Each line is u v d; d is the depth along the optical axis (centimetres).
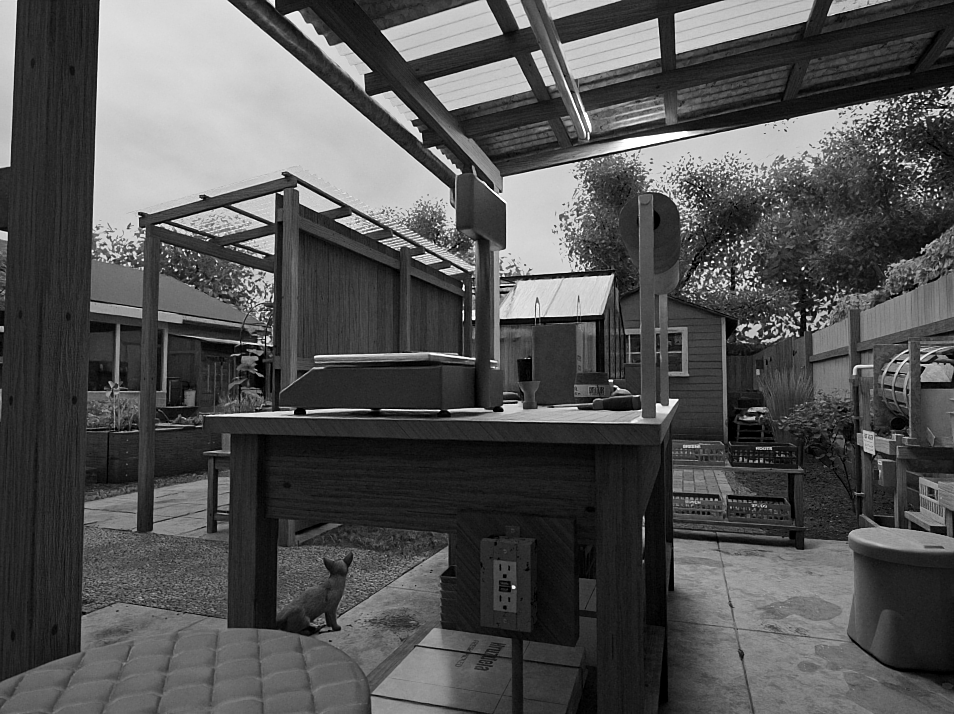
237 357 2023.0
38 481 97.2
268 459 105.7
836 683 188.6
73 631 102.3
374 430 93.4
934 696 180.3
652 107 301.3
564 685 128.6
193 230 442.0
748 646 216.1
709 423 1013.3
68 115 102.9
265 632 71.7
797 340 923.5
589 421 84.8
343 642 219.8
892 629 199.7
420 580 291.5
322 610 228.3
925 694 181.5
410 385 98.9
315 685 59.5
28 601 95.9
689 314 1031.0
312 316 399.1
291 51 214.8
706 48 254.9
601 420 86.0
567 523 85.9
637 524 82.8
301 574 301.2
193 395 1591.7
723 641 220.4
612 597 83.4
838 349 698.6
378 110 266.7
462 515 91.2
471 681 130.4
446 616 165.7
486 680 130.9
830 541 365.6
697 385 1022.2
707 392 1016.4
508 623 83.8
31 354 98.1
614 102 271.2
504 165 346.6
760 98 303.4
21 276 99.8
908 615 198.0
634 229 105.2
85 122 105.8
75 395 103.3
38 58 100.8
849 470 666.6
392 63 219.5
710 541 366.1
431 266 611.1
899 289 683.3
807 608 253.6
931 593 195.7
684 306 1034.3
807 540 368.2
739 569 309.0
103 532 389.5
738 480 613.7
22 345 98.9
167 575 299.3
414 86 237.4
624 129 325.9
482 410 130.4
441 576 166.5
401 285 512.8
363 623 237.7
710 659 205.6
